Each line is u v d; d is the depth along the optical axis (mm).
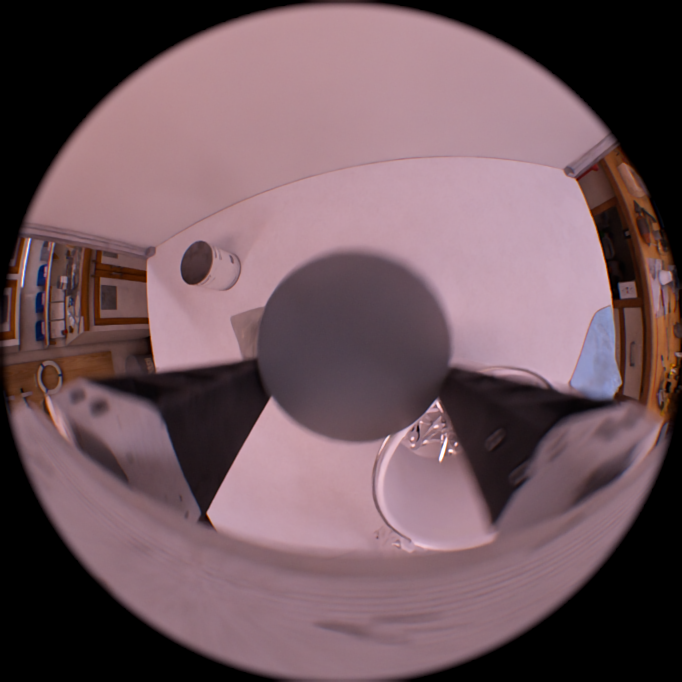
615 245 702
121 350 1446
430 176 473
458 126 333
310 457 581
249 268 568
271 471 607
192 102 185
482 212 460
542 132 262
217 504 668
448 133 364
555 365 454
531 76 111
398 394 70
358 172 502
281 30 95
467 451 54
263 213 551
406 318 68
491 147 387
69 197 189
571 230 406
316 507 594
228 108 233
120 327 1078
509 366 221
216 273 483
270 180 501
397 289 68
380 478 259
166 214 481
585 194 544
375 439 72
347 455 563
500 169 432
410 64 178
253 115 271
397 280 67
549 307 447
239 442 59
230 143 327
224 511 666
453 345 502
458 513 327
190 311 611
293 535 623
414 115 316
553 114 183
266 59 149
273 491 614
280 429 588
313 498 593
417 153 454
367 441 72
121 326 1087
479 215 462
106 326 964
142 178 304
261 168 443
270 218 549
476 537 257
